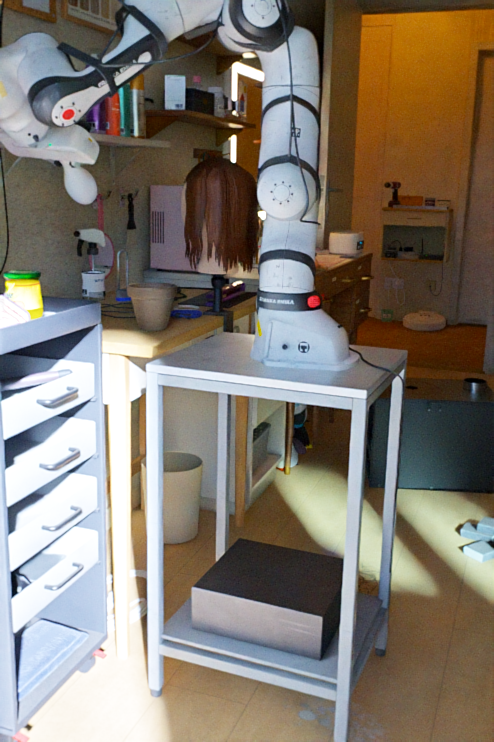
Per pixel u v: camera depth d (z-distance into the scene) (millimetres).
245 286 2360
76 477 1714
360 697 1737
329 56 3740
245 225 1906
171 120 2482
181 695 1730
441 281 6245
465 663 1869
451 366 4852
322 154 3847
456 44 5849
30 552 1482
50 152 1568
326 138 3826
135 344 1648
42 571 1662
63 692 1730
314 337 1548
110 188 2349
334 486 2925
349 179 4552
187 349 1686
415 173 6140
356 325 3680
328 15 3702
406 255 6054
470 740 1612
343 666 1525
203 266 1967
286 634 1624
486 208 6074
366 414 1411
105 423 2463
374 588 2202
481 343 5583
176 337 1743
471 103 5887
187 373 1520
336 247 3683
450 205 6102
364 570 2302
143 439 2619
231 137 3031
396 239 6295
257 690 1752
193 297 2272
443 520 2654
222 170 1889
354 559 1469
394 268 6349
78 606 1795
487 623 2041
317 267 3013
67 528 1598
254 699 1722
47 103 1338
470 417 2830
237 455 2513
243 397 2462
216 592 1668
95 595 1772
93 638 1767
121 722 1640
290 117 1386
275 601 1638
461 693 1759
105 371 1698
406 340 5626
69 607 1804
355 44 4356
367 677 1807
